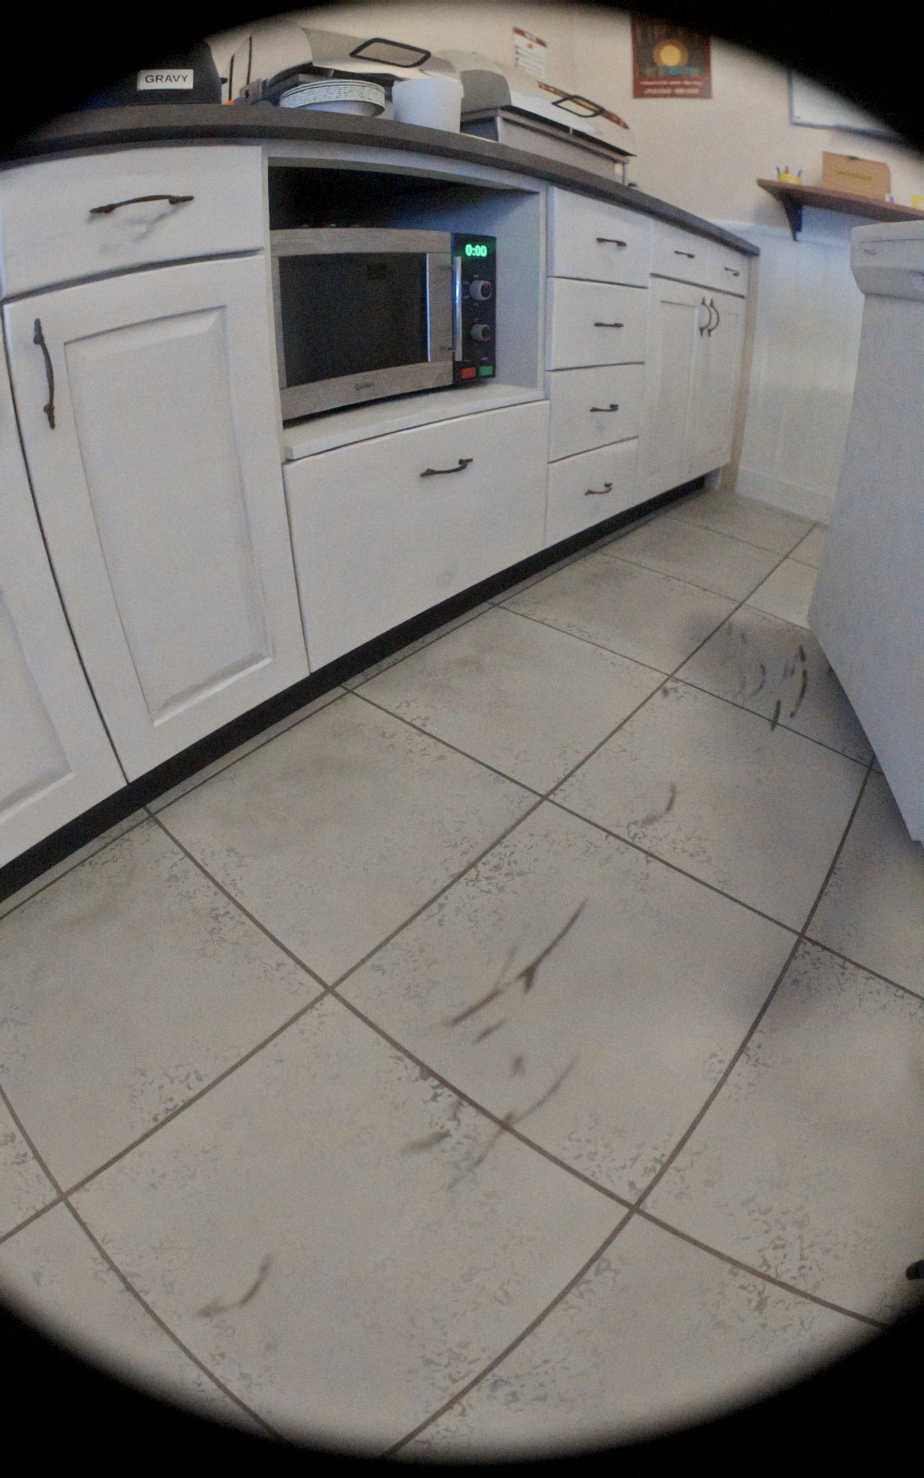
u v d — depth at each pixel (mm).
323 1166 511
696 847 831
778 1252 408
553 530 1310
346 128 518
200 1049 603
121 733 734
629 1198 481
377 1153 526
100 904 747
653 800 903
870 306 764
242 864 814
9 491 502
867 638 915
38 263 400
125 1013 628
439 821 878
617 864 814
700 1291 391
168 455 631
